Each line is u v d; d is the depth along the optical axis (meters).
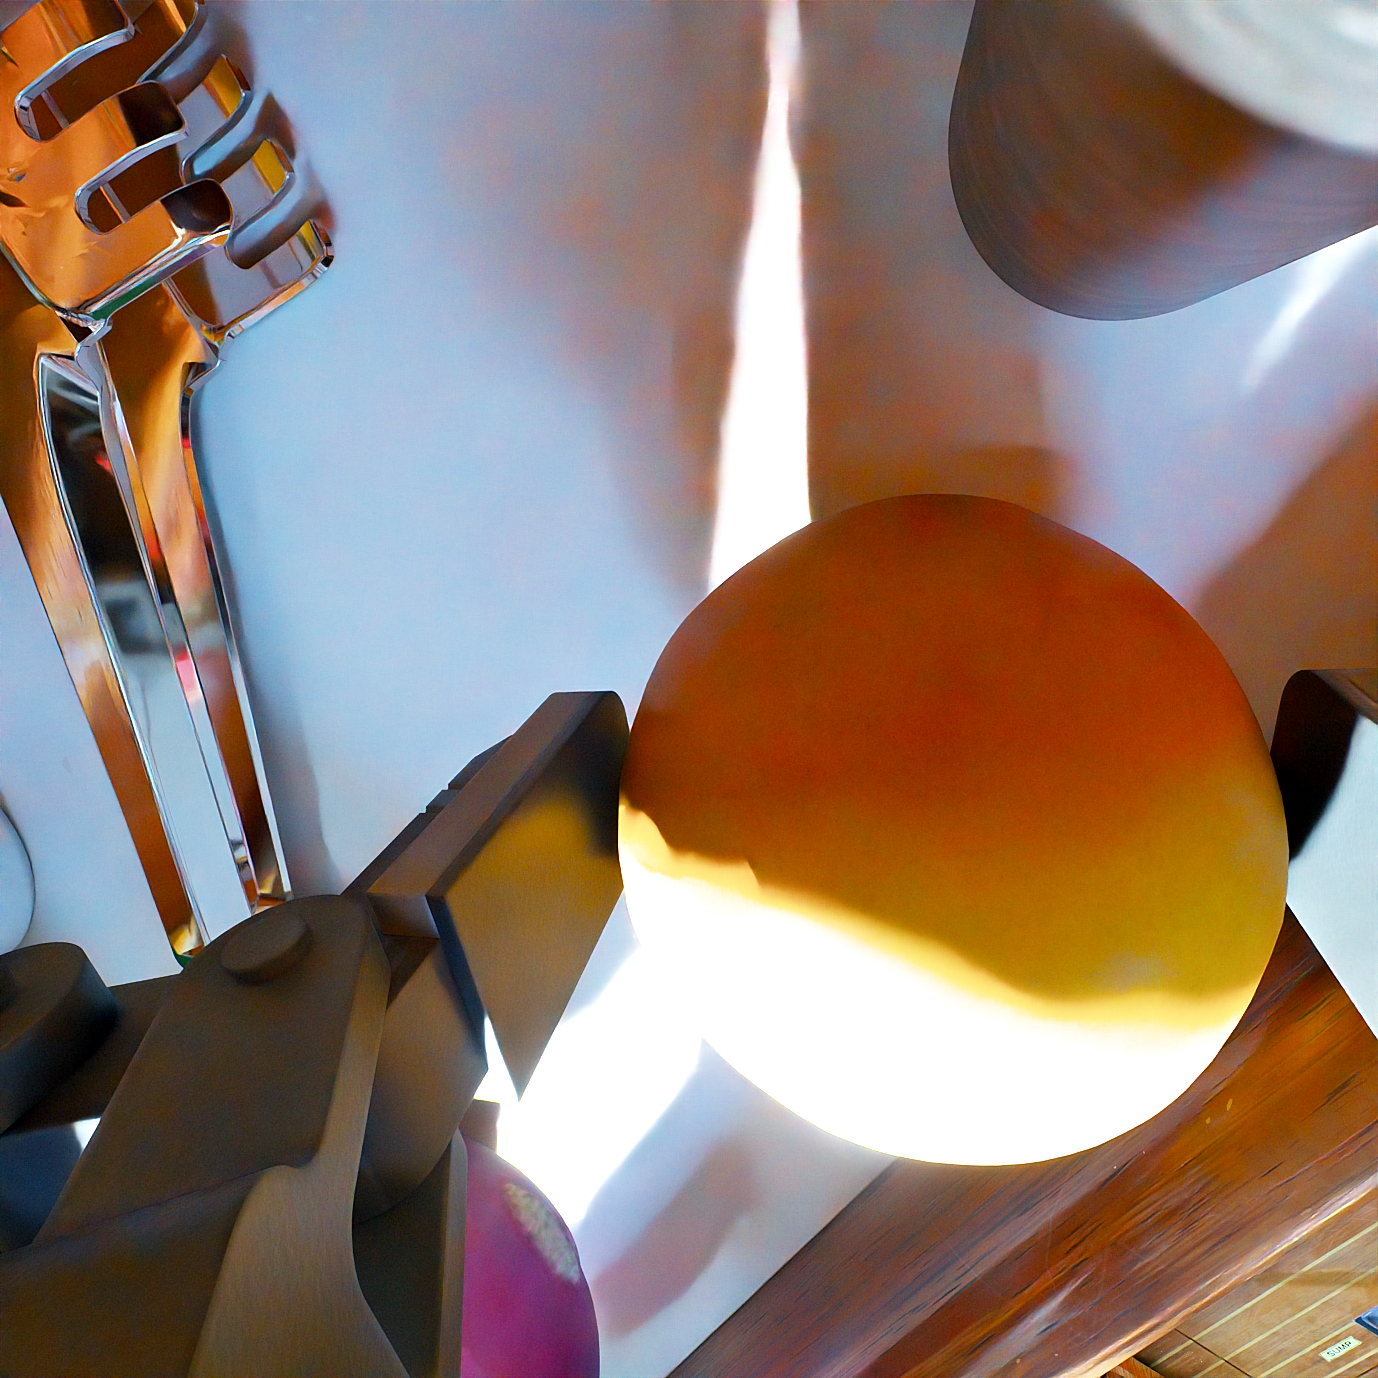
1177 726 0.055
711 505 0.117
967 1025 0.054
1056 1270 0.104
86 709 0.127
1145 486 0.103
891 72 0.095
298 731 0.149
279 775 0.154
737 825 0.060
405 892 0.054
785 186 0.102
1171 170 0.052
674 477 0.117
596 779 0.078
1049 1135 0.060
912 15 0.093
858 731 0.056
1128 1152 0.102
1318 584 0.102
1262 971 0.062
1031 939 0.052
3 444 0.112
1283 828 0.061
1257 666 0.107
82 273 0.100
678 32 0.099
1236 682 0.064
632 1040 0.155
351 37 0.108
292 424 0.129
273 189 0.113
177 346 0.127
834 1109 0.065
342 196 0.115
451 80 0.107
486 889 0.058
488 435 0.122
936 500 0.074
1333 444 0.097
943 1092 0.057
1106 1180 0.103
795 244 0.104
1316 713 0.063
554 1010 0.068
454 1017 0.056
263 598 0.142
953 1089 0.057
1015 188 0.074
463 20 0.104
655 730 0.071
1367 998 0.057
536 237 0.111
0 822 0.173
